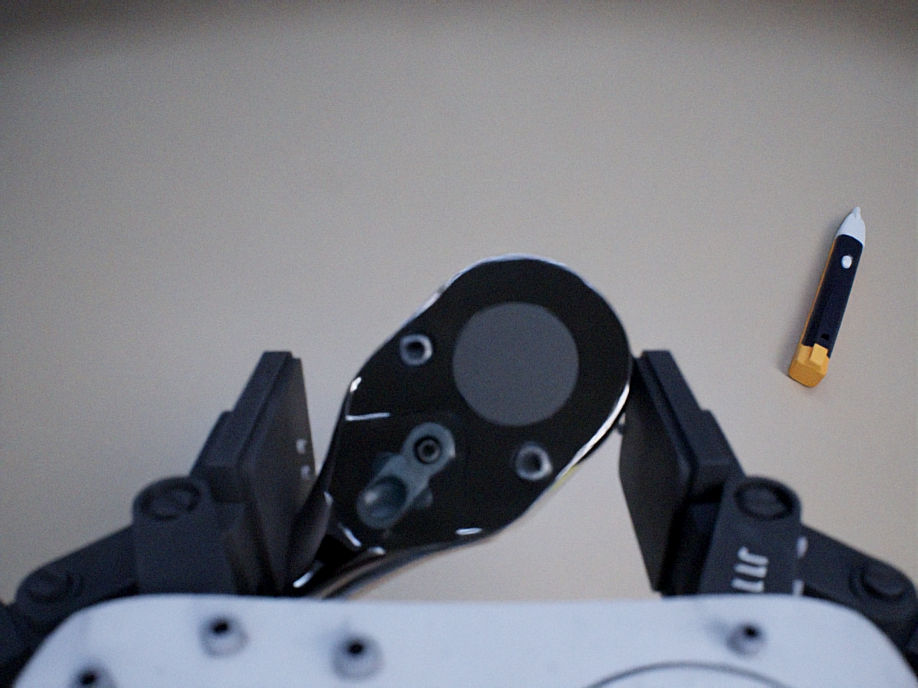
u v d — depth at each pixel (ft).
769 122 1.607
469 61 1.708
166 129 1.597
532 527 1.108
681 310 1.319
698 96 1.649
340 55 1.728
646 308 1.322
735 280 1.357
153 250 1.403
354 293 1.341
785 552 0.283
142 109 1.641
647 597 1.046
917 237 1.426
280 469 0.395
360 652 0.203
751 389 1.231
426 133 1.568
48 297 1.345
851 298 1.336
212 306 1.328
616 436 1.188
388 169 1.510
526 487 0.397
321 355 1.272
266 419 0.378
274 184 1.492
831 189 1.494
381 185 1.485
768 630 0.218
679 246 1.400
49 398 1.225
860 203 1.474
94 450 1.172
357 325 1.304
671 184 1.489
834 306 1.225
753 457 1.163
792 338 1.287
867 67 1.757
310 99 1.637
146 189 1.494
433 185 1.484
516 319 0.422
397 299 1.333
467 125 1.582
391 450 0.410
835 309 1.221
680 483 0.341
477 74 1.680
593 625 0.226
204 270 1.373
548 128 1.577
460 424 0.410
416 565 0.403
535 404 0.408
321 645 0.217
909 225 1.444
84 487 1.136
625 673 0.202
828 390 1.228
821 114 1.633
